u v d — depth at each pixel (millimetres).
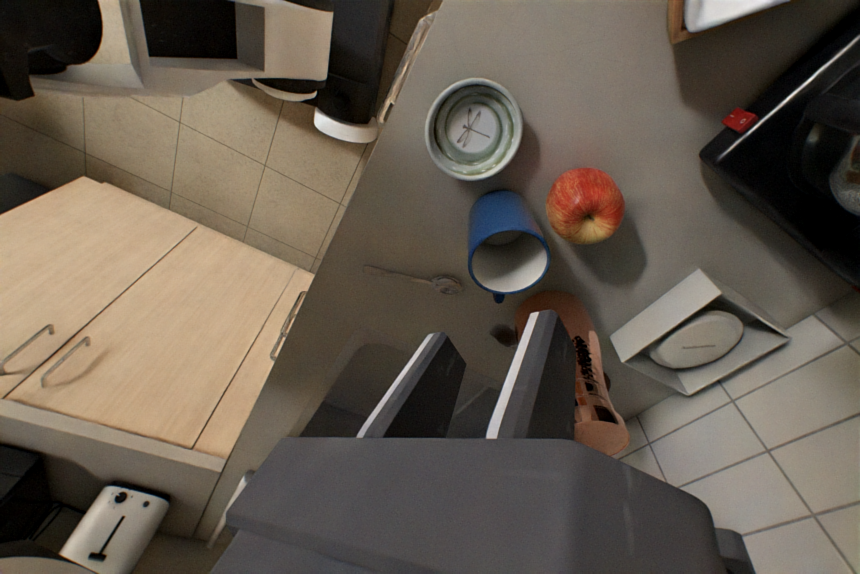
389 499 70
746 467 493
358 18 911
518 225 336
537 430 86
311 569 69
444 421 131
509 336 555
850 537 391
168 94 468
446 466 69
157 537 1172
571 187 355
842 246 373
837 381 450
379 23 917
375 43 943
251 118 1255
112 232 1210
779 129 321
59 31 369
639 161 384
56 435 810
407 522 63
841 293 477
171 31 469
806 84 301
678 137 368
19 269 993
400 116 367
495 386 630
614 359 577
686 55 325
